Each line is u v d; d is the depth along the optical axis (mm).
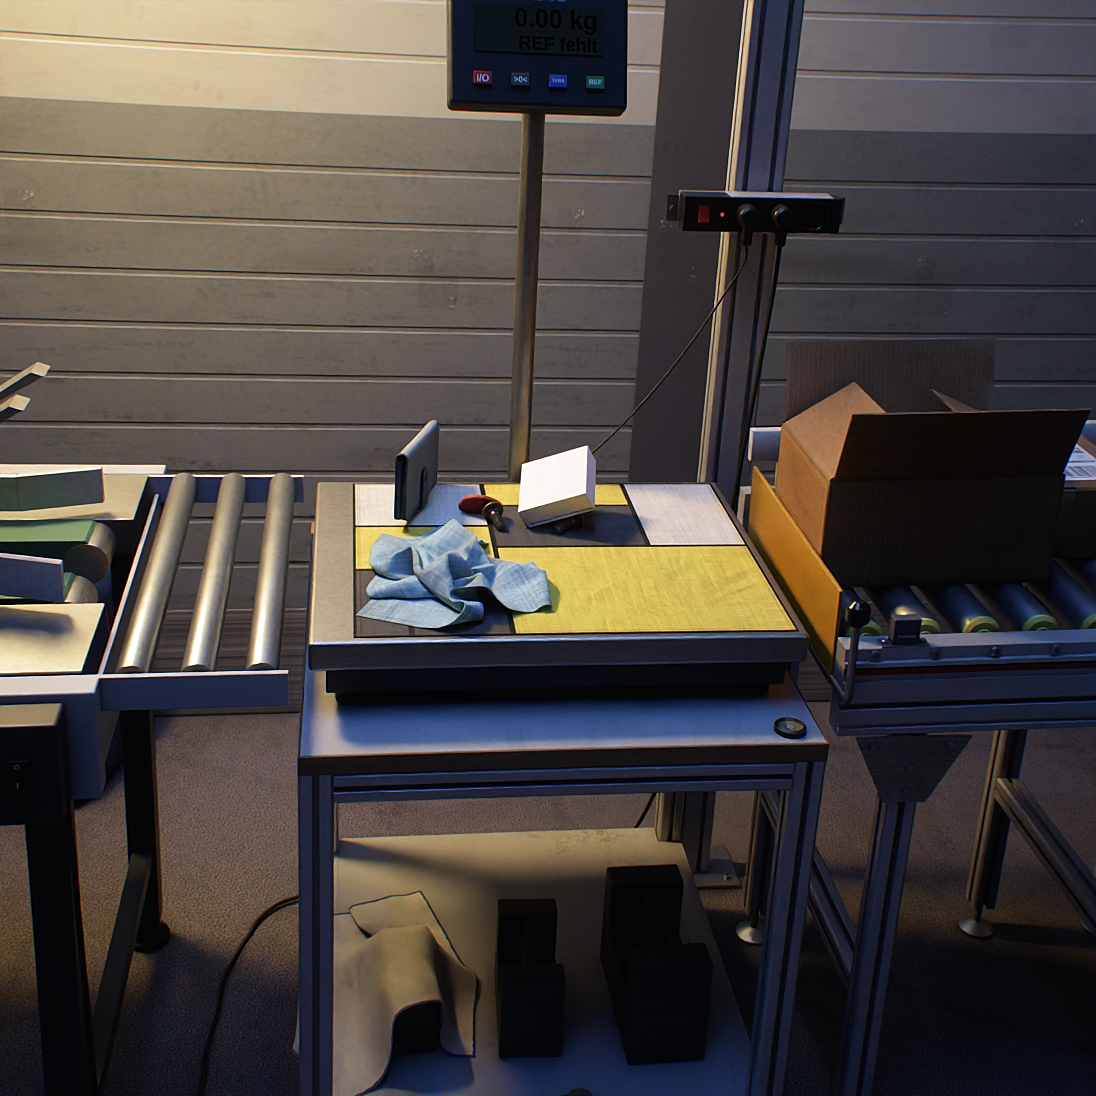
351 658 1712
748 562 1965
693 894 2402
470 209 2799
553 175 2796
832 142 2839
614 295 2900
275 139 2706
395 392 2919
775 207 2199
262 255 2783
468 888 2386
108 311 2788
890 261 2947
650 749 1718
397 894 2363
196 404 2878
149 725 2316
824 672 1850
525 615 1788
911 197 2902
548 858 2469
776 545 2055
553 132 2763
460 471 3003
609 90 1981
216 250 2769
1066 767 3134
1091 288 3026
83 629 1717
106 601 2798
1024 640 1816
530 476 2061
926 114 2843
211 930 2516
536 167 2039
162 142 2684
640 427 3012
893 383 2047
